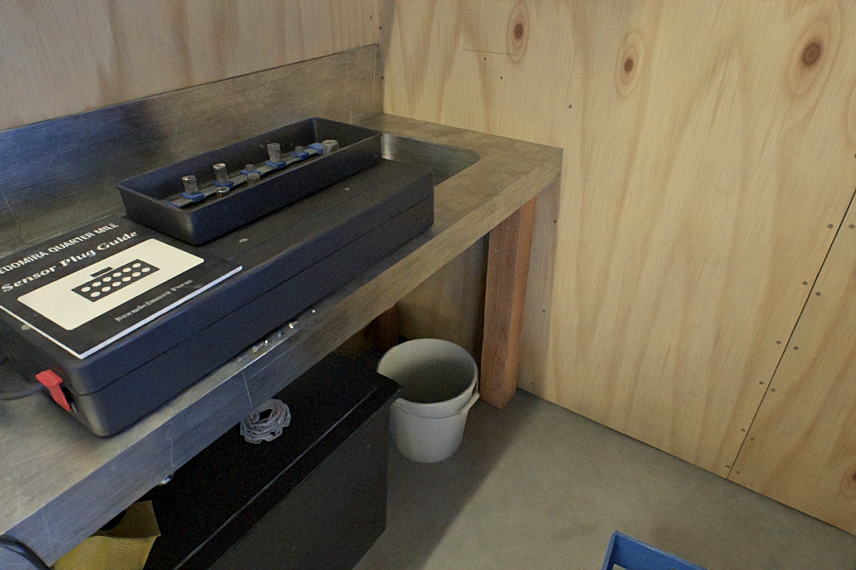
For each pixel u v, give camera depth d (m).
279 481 0.993
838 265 1.159
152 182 0.835
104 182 1.052
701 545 1.402
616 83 1.249
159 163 1.131
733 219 1.237
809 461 1.392
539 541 1.413
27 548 0.532
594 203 1.411
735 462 1.517
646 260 1.400
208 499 0.954
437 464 1.618
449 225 1.028
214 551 0.882
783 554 1.380
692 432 1.553
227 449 1.046
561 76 1.313
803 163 1.113
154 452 0.622
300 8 1.325
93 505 0.578
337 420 1.106
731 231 1.251
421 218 0.980
